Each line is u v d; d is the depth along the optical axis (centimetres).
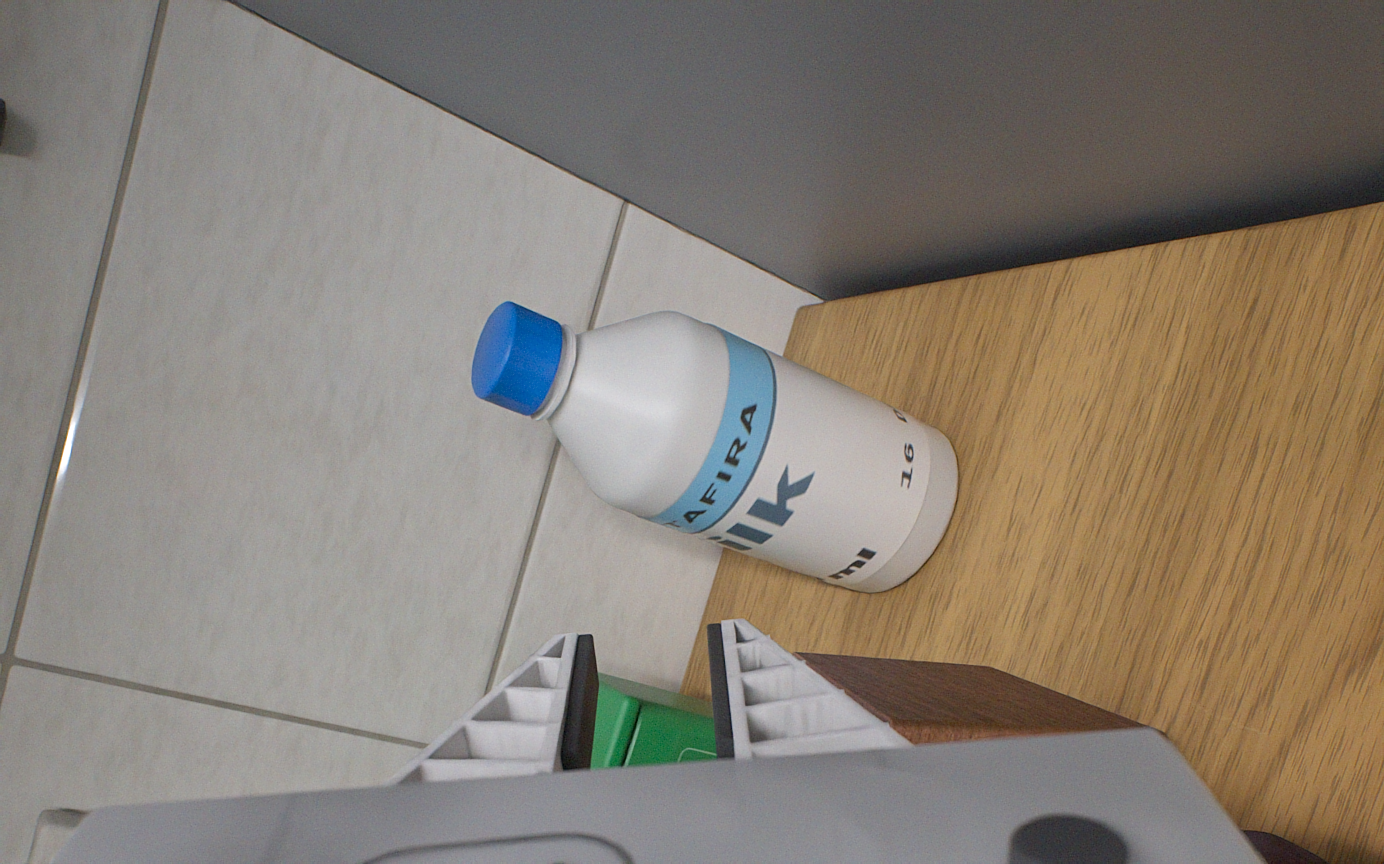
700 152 45.9
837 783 7.4
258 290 48.1
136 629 49.0
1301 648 32.5
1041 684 40.0
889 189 44.1
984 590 43.3
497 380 38.5
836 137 41.2
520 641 56.7
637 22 37.3
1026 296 44.7
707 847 6.9
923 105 37.2
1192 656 35.3
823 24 34.3
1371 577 31.3
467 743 13.3
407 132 49.3
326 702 53.2
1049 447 42.0
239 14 45.6
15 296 44.5
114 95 44.4
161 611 49.2
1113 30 30.6
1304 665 32.3
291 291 48.7
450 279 51.4
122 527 47.9
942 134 38.7
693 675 59.6
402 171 49.5
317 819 7.6
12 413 45.3
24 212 44.0
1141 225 41.0
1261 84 31.2
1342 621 31.7
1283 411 34.5
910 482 44.0
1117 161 37.1
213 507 49.2
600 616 58.3
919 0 31.7
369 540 52.4
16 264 44.3
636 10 36.6
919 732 29.8
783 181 46.3
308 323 49.2
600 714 42.7
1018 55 32.9
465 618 55.2
